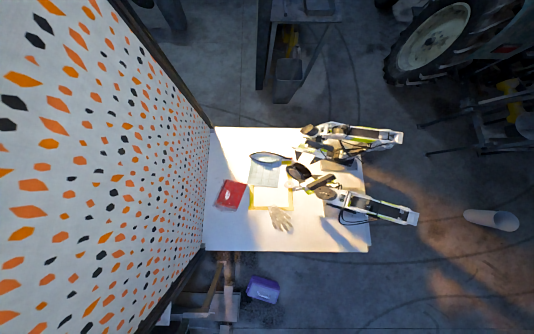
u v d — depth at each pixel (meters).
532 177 1.896
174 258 0.629
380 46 2.281
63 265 0.255
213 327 1.568
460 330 1.573
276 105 2.077
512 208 1.820
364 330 1.569
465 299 1.629
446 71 1.551
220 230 0.986
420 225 1.776
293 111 2.060
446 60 1.450
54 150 0.241
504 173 1.904
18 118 0.203
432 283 1.658
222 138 1.111
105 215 0.327
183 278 0.652
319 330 1.567
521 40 1.157
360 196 0.521
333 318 1.589
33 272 0.220
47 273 0.235
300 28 2.068
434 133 2.007
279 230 0.987
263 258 1.698
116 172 0.351
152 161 0.477
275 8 1.266
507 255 1.717
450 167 1.916
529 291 1.647
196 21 2.357
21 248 0.208
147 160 0.454
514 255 1.717
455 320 1.590
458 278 1.669
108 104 0.328
